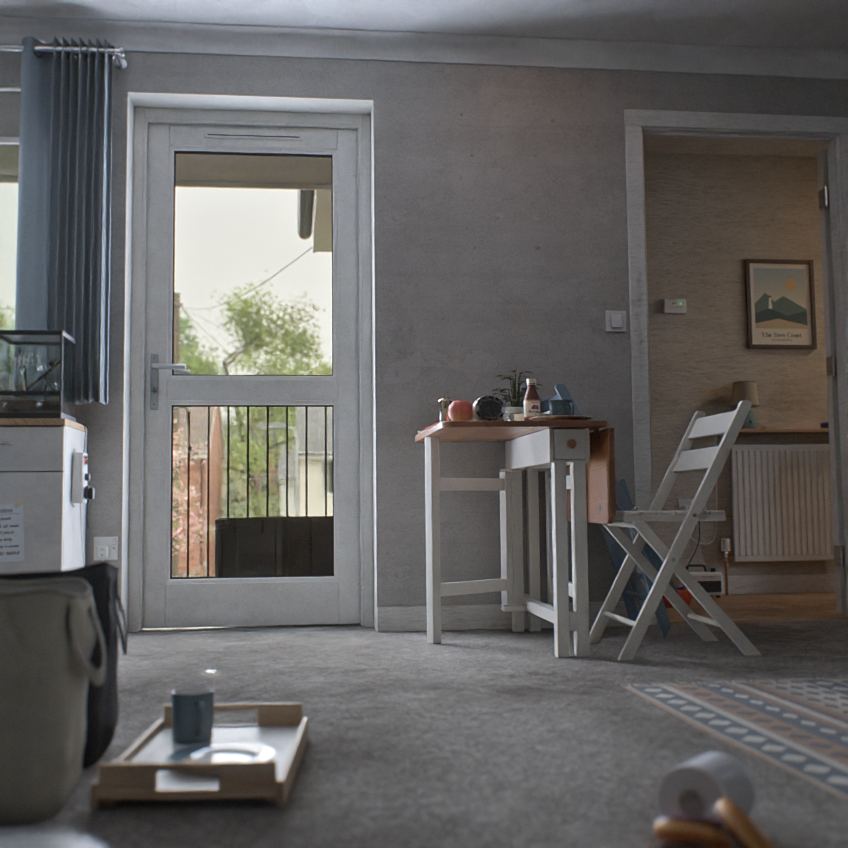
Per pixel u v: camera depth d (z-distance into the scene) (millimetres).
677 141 5342
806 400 5487
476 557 4014
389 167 4099
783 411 5467
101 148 3911
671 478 3632
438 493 3638
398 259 4074
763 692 2588
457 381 4061
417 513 4001
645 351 4143
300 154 4258
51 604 1627
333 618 4103
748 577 5358
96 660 1931
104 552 3822
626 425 4124
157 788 1680
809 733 2128
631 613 3990
